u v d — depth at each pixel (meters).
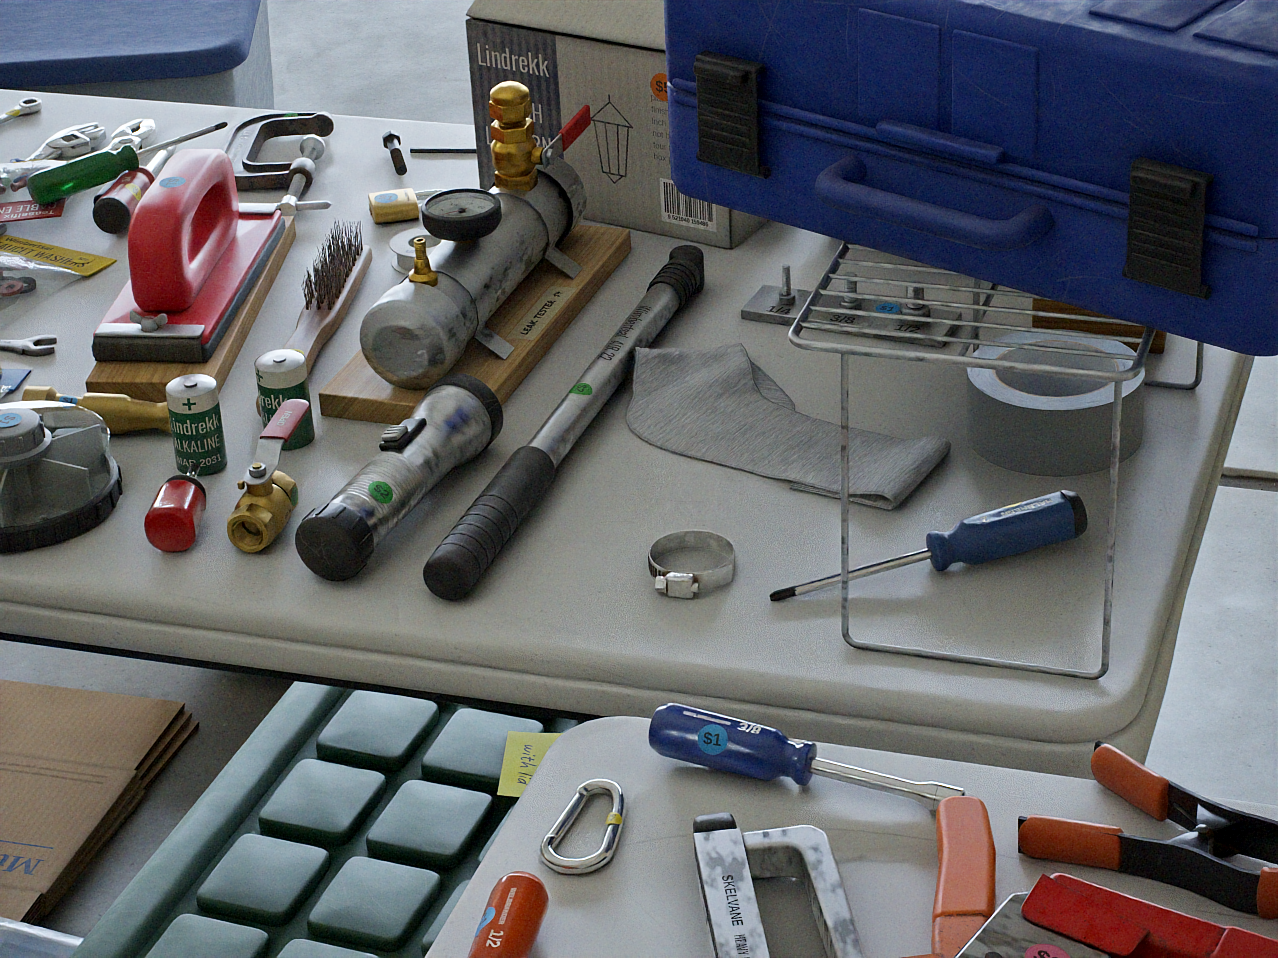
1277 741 2.816
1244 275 1.493
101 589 1.749
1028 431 1.795
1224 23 1.497
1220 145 1.470
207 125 2.400
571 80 2.136
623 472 1.841
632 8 2.111
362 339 1.910
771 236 2.146
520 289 2.046
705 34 1.664
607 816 1.504
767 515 1.783
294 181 2.250
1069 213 1.549
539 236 2.033
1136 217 1.506
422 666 1.690
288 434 1.799
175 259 1.973
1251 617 3.014
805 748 1.518
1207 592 3.062
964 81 1.555
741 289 2.069
